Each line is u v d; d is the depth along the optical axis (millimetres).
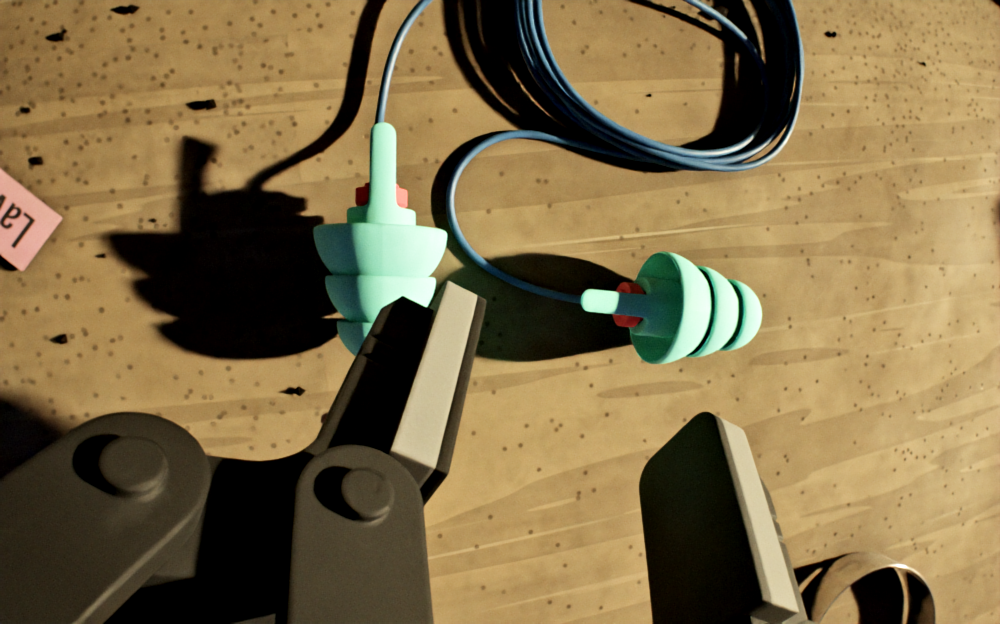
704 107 177
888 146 197
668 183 175
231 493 52
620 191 171
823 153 189
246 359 147
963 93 206
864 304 197
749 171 182
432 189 157
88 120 134
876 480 203
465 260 160
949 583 217
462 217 159
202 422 145
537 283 166
